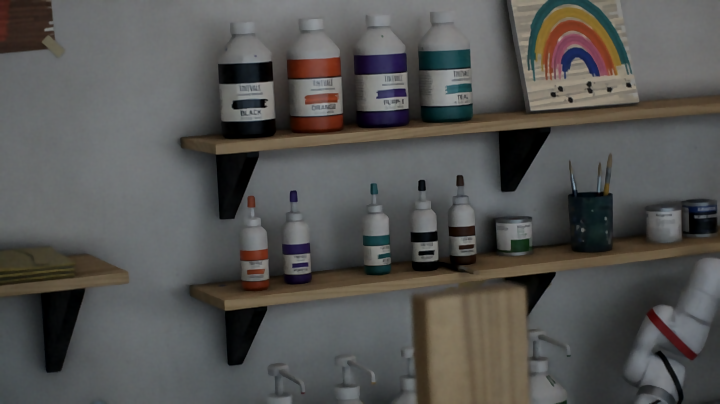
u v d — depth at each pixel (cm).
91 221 331.6
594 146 372.6
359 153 351.7
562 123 346.2
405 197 356.5
